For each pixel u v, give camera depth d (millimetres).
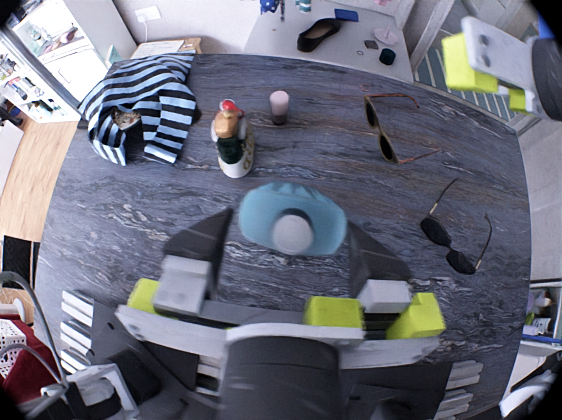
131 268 382
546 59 52
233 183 415
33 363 641
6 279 65
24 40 686
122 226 401
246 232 188
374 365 109
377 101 452
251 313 107
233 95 461
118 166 431
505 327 326
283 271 378
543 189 808
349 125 438
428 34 767
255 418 61
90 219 406
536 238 832
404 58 678
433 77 1579
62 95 350
